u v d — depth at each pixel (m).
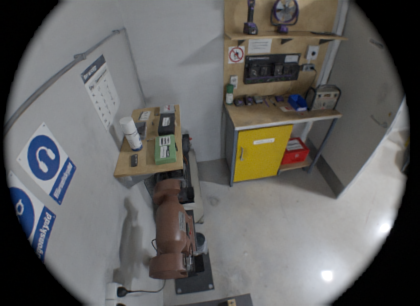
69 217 0.499
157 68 1.509
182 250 0.743
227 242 1.617
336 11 1.334
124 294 0.597
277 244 1.572
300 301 1.204
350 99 1.549
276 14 1.261
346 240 1.520
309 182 2.055
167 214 0.751
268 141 1.672
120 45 1.155
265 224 1.723
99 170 0.733
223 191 2.030
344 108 1.641
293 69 1.612
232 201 1.932
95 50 0.793
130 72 1.341
